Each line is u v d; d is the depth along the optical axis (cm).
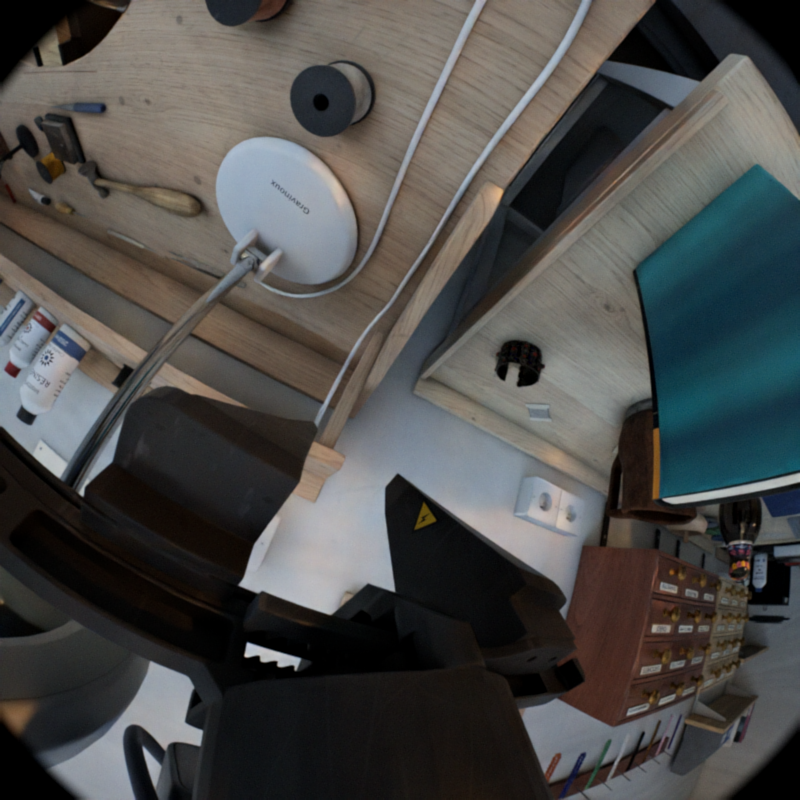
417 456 53.2
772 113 6.4
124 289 40.3
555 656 6.2
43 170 20.0
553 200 86.7
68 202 30.5
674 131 12.1
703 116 9.7
